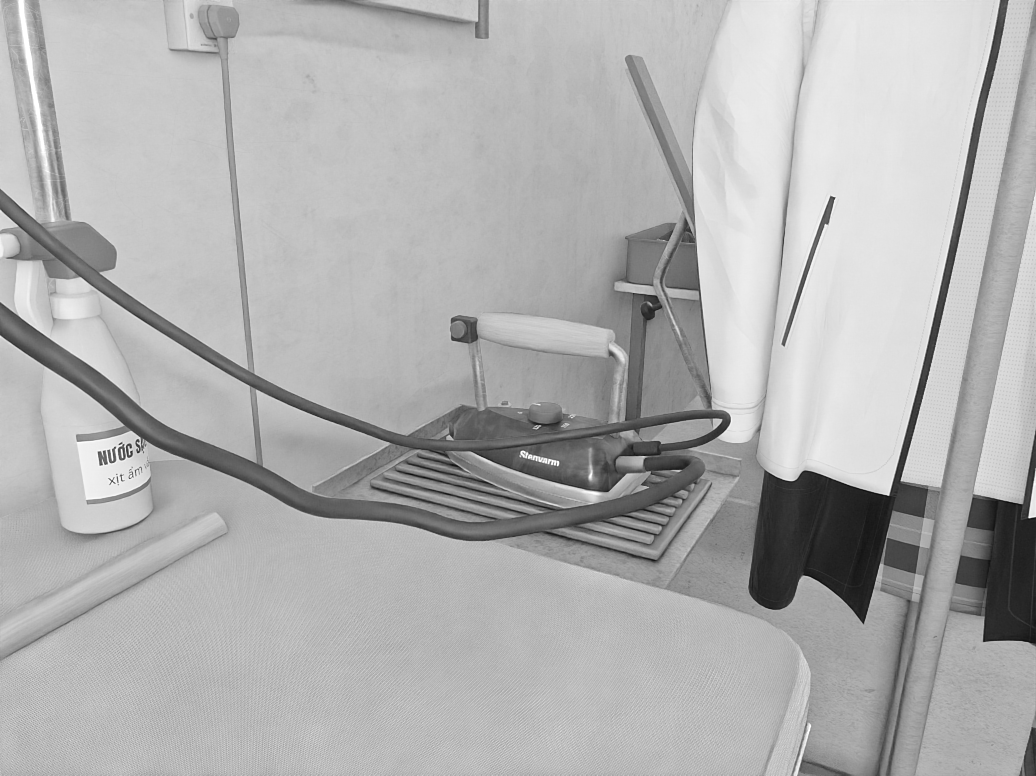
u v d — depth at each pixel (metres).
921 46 0.798
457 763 0.452
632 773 0.447
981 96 0.769
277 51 1.088
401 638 0.557
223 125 1.030
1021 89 0.696
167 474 0.798
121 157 0.913
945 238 0.823
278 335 1.174
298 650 0.543
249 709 0.489
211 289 1.054
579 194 2.010
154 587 0.611
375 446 1.426
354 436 1.369
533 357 1.928
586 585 0.623
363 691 0.506
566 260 2.005
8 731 0.469
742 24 0.853
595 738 0.471
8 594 0.599
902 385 0.884
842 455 0.938
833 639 1.443
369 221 1.314
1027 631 1.143
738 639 0.562
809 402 0.915
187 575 0.627
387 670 0.525
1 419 0.842
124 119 0.909
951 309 0.889
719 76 0.882
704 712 0.493
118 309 0.941
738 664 0.537
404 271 1.419
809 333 0.884
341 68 1.201
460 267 1.579
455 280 1.570
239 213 1.008
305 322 1.220
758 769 0.451
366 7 1.227
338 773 0.443
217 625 0.568
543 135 1.794
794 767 0.510
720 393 0.950
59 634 0.555
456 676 0.521
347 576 0.630
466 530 0.564
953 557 0.821
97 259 0.654
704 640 0.561
